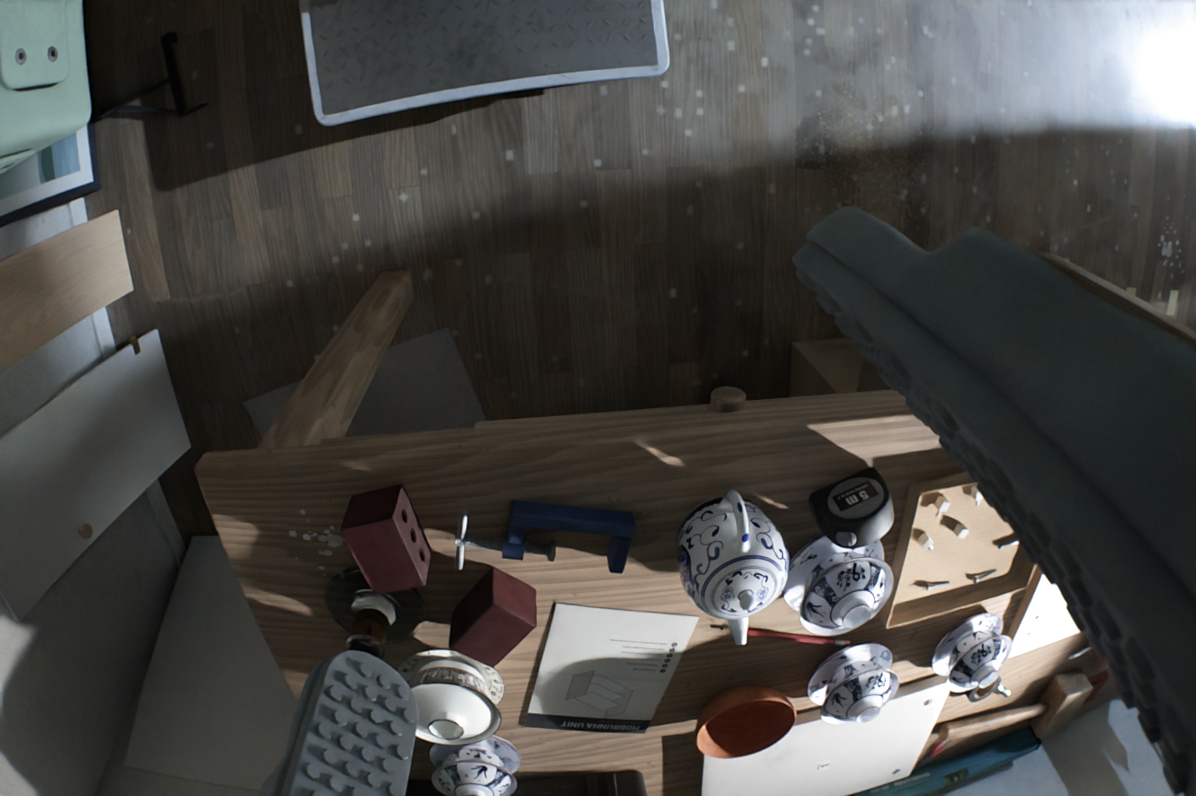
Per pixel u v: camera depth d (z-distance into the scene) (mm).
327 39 889
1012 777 884
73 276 995
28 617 849
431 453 558
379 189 1166
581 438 565
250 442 1382
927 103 1135
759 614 671
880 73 1108
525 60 938
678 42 1077
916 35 1067
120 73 978
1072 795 798
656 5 907
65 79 99
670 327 1332
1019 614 725
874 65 1100
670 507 598
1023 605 718
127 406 1152
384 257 1226
